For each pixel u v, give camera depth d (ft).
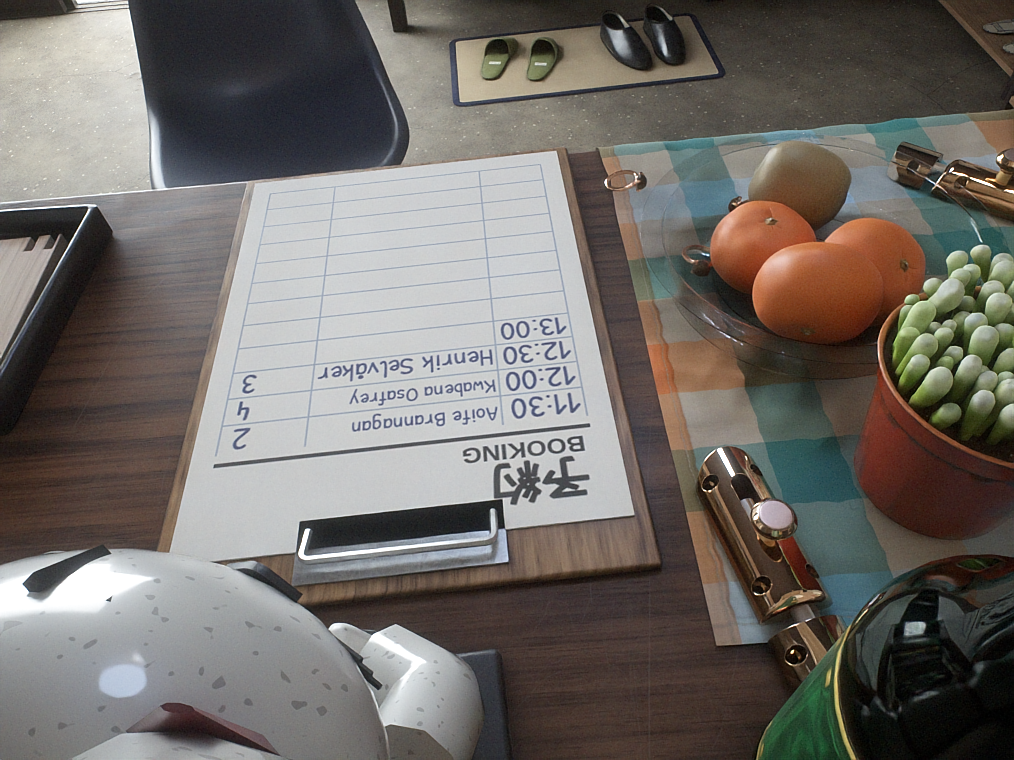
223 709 0.341
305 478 1.070
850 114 6.395
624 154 1.540
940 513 0.900
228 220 1.509
